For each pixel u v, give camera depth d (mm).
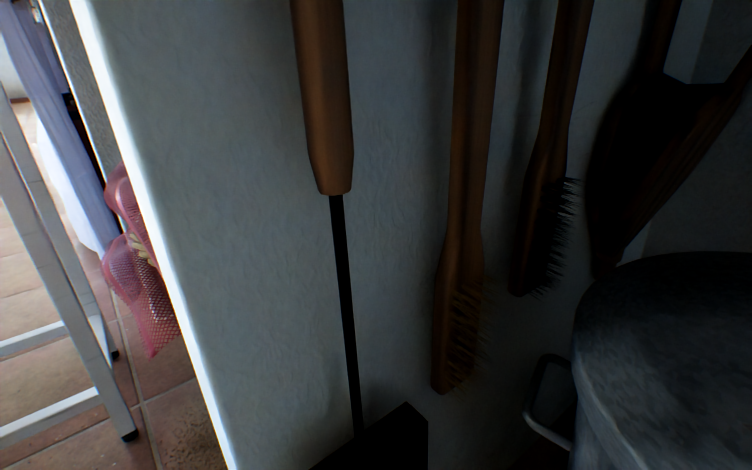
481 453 555
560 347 610
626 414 204
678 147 395
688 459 179
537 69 349
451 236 302
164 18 174
